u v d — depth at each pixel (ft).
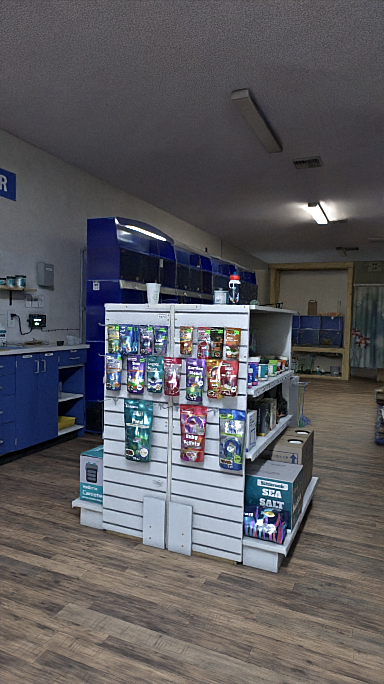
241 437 6.790
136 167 15.580
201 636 5.447
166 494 7.484
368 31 8.012
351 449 13.629
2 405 11.076
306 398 22.467
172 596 6.216
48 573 6.698
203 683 4.745
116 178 16.872
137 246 17.144
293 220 23.192
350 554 7.457
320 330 31.567
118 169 15.837
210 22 7.872
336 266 29.598
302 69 9.267
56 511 8.823
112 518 7.930
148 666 4.958
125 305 7.664
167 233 22.263
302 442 9.064
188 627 5.600
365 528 8.413
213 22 7.870
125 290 16.494
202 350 7.008
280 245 30.978
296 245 30.820
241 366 6.886
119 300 13.915
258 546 6.892
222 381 6.773
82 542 7.639
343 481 10.871
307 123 11.794
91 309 14.341
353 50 8.582
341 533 8.191
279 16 7.674
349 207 20.273
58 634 5.422
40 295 14.246
